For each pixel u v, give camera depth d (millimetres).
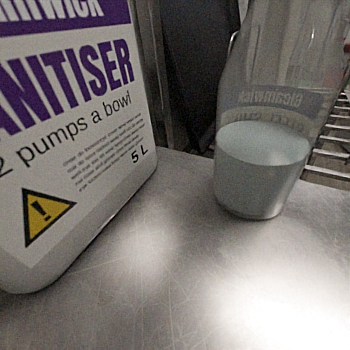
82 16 109
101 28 122
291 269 139
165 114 342
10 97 89
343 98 740
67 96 113
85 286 142
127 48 145
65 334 121
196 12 495
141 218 186
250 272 140
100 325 123
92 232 161
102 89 134
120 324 122
